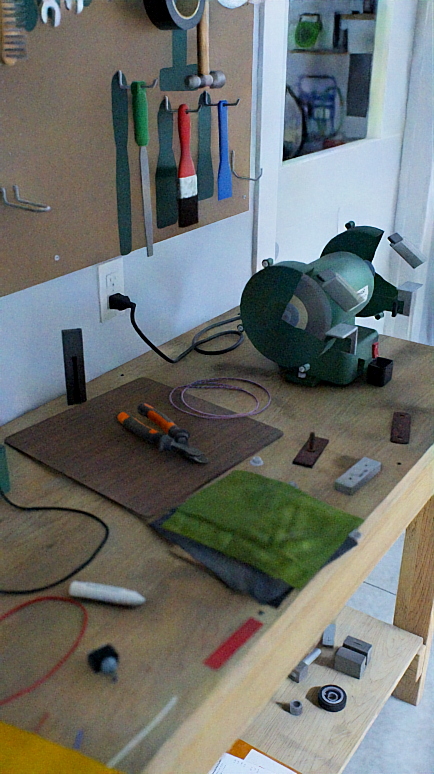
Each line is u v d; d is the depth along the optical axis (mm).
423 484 1311
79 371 1383
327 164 2329
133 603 931
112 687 826
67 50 1242
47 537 1057
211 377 1516
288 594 956
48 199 1289
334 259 1468
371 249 1601
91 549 1035
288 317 1367
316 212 2348
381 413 1388
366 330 1537
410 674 1857
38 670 846
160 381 1498
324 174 2329
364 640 1834
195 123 1560
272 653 939
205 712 824
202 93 1554
